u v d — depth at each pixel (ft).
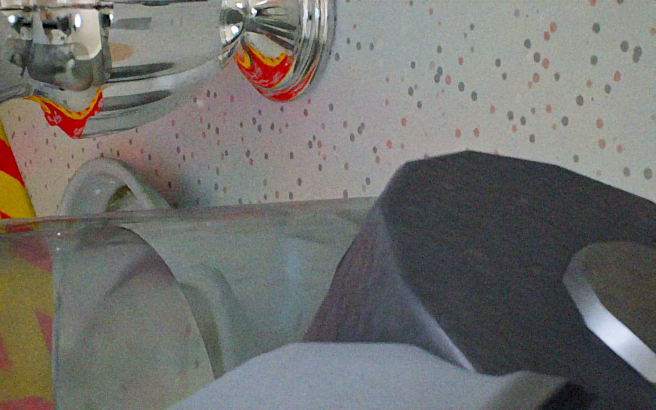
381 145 1.162
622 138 0.932
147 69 1.100
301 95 1.240
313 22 1.197
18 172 1.843
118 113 1.130
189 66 1.133
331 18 1.193
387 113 1.150
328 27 1.194
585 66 0.954
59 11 1.077
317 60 1.207
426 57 1.099
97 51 1.085
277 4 1.208
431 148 1.106
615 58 0.930
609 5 0.930
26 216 1.802
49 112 1.170
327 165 1.232
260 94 1.315
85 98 1.112
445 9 1.073
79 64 1.094
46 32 1.076
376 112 1.163
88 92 1.106
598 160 0.953
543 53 0.987
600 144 0.950
